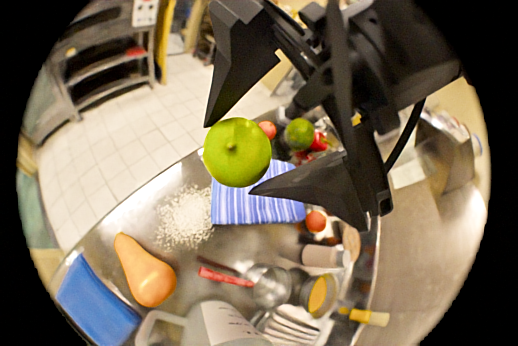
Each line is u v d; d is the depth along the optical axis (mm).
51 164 386
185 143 1160
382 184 58
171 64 1493
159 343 85
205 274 144
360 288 250
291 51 50
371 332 121
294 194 77
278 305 169
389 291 180
